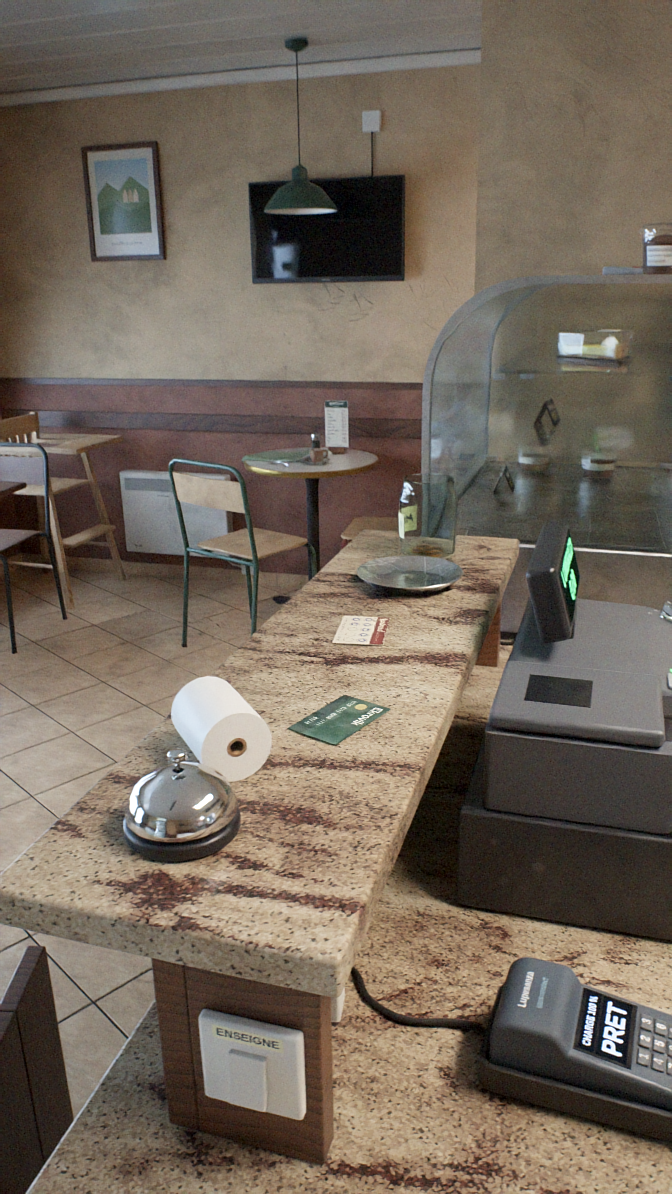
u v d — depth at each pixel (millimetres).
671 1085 627
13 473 4131
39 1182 612
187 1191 605
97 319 4551
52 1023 1029
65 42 3419
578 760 798
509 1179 609
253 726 720
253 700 869
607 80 1868
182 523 3809
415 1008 759
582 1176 610
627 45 1836
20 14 3048
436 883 918
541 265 2023
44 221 4464
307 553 4623
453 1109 663
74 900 588
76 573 5013
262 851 637
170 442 4650
